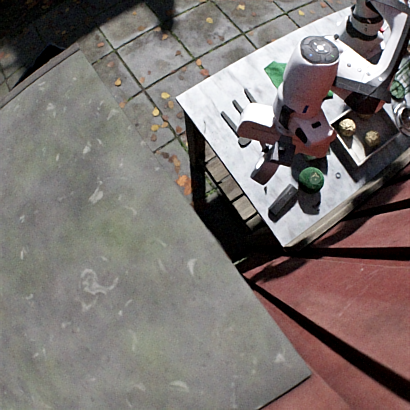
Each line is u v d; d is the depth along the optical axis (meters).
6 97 0.492
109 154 0.423
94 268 0.376
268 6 2.088
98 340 0.348
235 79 1.131
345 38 1.102
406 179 0.901
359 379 0.279
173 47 2.035
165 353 0.335
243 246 1.902
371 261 0.563
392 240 0.521
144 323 0.349
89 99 0.460
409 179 0.807
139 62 2.019
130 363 0.336
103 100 0.455
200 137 1.415
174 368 0.329
